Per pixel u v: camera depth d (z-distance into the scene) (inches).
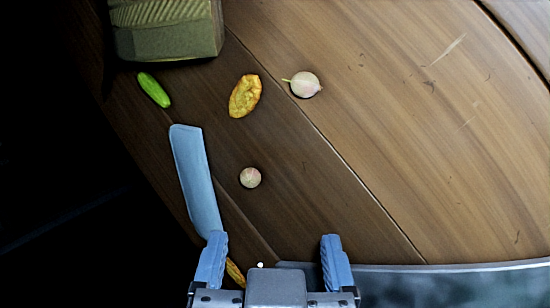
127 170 114.30
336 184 12.26
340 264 8.48
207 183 16.81
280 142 13.21
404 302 11.60
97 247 98.44
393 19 8.75
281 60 11.70
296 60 11.31
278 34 11.34
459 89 8.36
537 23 6.24
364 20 9.30
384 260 12.13
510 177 8.20
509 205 8.45
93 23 19.44
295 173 13.32
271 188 14.52
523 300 8.37
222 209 17.46
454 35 7.87
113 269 97.34
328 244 9.29
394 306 11.98
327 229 13.37
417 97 9.22
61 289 86.83
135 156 21.72
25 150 84.35
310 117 11.86
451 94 8.55
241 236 17.32
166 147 18.69
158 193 21.52
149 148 20.04
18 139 84.62
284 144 13.12
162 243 108.22
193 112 15.96
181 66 15.27
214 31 9.47
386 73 9.54
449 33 7.94
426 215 10.38
